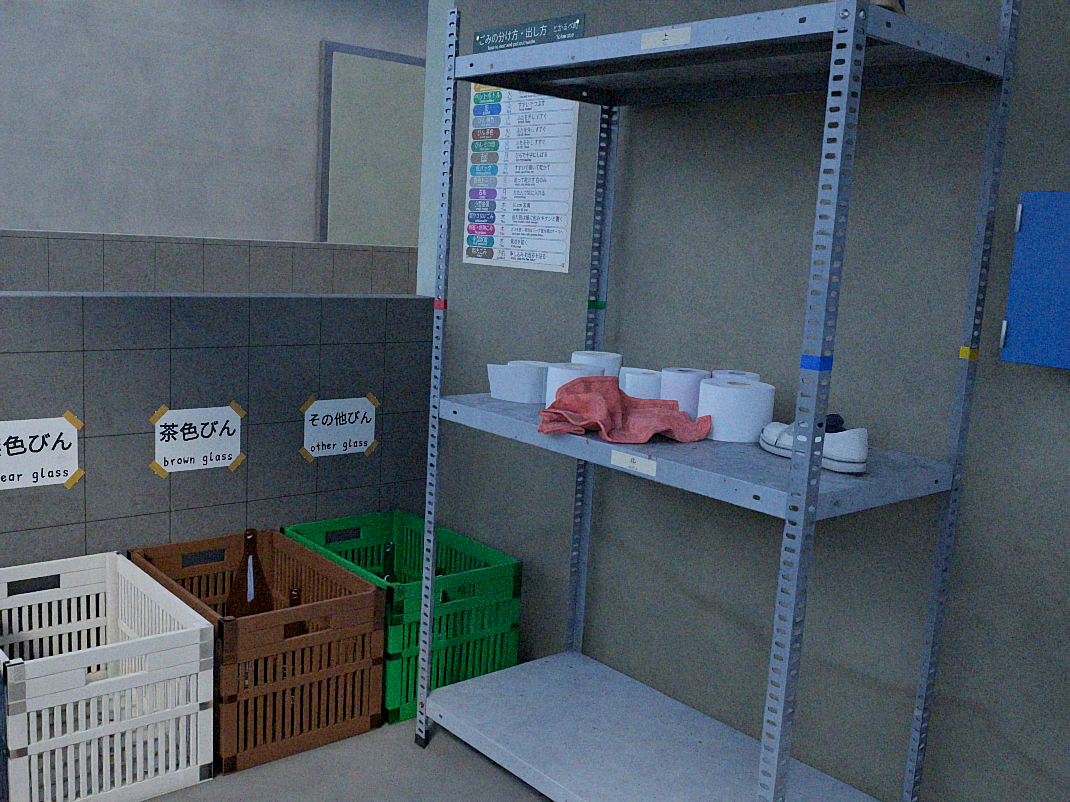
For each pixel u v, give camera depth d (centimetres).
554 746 205.5
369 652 227.4
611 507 246.4
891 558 191.0
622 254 238.5
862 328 192.6
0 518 226.2
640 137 232.0
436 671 240.8
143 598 227.9
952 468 174.0
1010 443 172.8
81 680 186.1
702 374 197.2
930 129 180.0
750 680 217.8
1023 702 173.7
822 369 143.5
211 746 205.5
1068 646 167.5
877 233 189.1
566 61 177.8
